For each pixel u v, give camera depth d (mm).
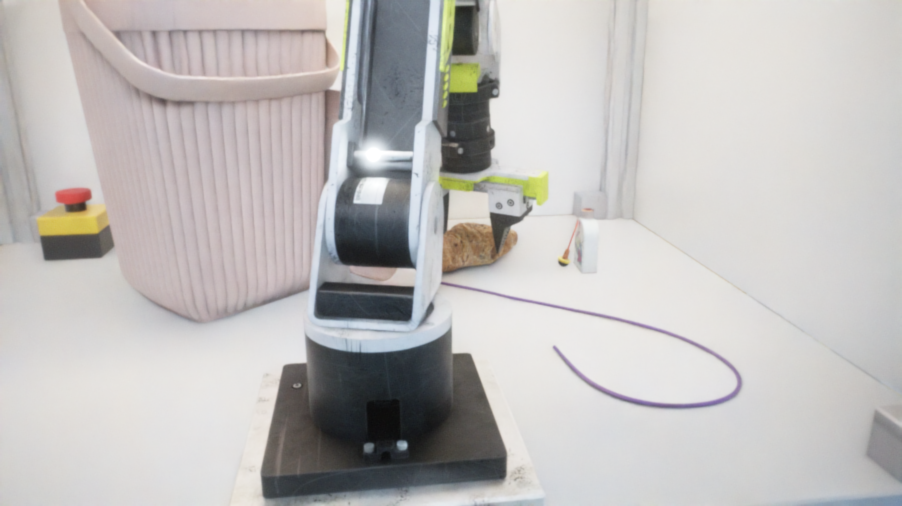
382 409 461
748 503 406
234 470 441
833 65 583
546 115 1009
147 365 583
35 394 537
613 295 730
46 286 769
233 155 626
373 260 436
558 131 1018
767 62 677
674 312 685
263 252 675
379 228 423
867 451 449
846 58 568
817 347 606
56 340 632
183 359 593
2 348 616
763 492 416
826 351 599
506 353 600
